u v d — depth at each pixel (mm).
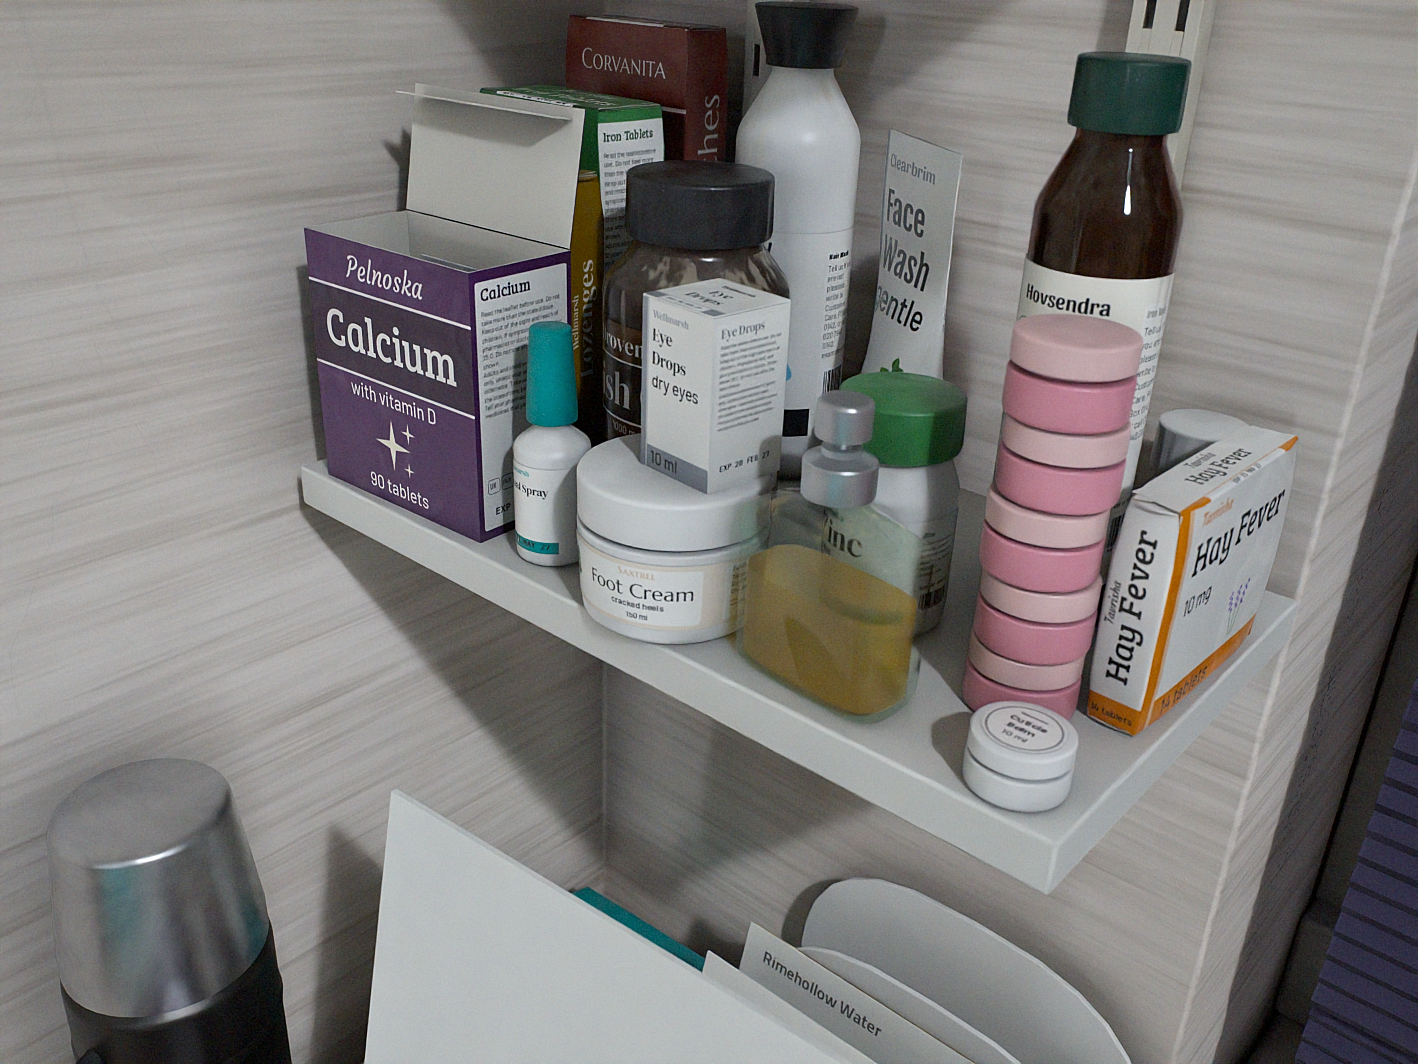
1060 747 342
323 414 523
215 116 488
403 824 406
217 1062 520
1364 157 418
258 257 520
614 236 519
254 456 547
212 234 502
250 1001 526
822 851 698
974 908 635
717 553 404
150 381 501
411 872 407
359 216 550
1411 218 424
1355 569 541
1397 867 519
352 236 508
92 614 513
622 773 801
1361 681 646
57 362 472
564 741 772
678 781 765
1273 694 497
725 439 398
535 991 379
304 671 604
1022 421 344
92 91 451
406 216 526
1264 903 632
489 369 458
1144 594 360
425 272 451
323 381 515
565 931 368
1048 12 474
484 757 721
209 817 497
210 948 501
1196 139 452
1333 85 418
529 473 449
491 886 385
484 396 460
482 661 695
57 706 514
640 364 455
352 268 478
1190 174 457
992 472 551
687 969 342
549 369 437
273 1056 550
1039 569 355
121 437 499
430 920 404
